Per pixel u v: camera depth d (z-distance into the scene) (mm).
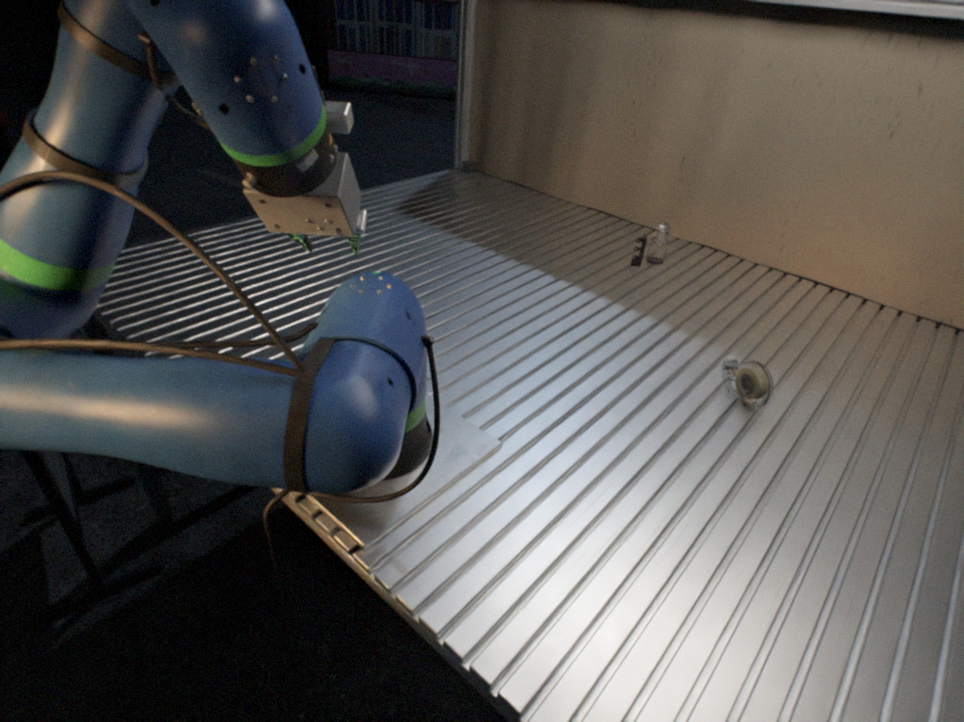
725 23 1330
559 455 826
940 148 1163
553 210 1721
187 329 1037
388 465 526
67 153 539
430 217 1596
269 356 980
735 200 1471
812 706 556
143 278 1179
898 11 1088
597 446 861
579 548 692
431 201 1709
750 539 722
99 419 492
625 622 615
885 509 783
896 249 1278
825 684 575
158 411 489
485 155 1963
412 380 605
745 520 748
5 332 576
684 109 1465
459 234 1511
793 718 545
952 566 710
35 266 592
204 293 1152
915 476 845
